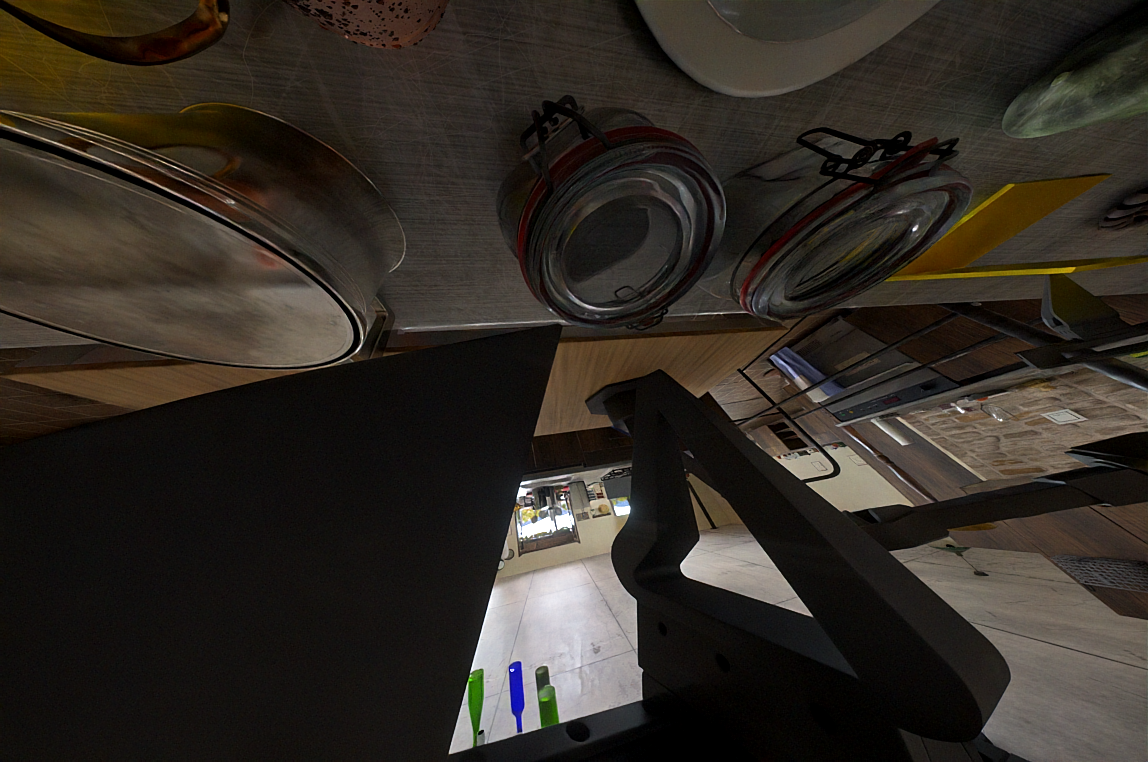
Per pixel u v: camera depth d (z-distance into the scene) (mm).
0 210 51
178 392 291
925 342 1299
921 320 1298
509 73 104
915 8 101
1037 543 1250
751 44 102
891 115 141
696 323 405
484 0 89
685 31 96
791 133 140
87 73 88
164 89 94
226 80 94
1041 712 1185
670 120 126
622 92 115
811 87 125
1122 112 129
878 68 123
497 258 177
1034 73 135
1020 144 169
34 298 66
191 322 80
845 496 4314
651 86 115
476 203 144
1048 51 128
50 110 93
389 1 60
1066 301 209
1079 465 1252
